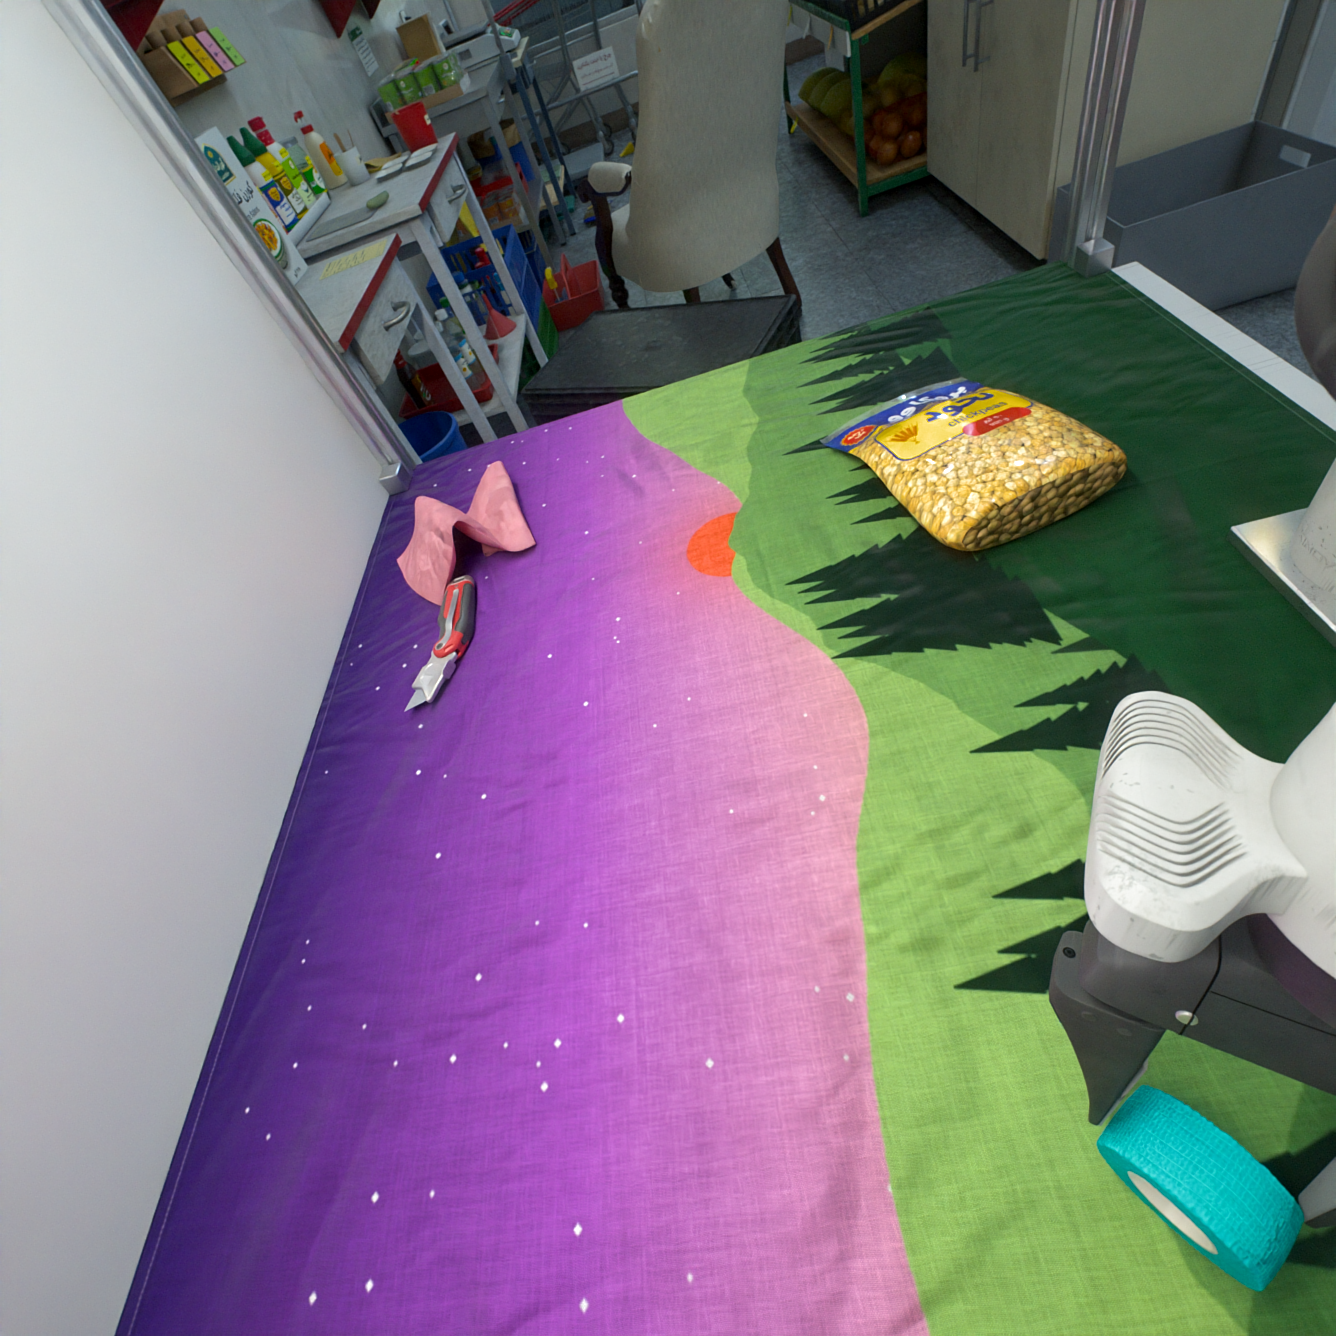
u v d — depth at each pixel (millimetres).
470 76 2889
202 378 615
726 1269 318
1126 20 616
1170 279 1704
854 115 2523
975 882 393
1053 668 465
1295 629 434
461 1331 331
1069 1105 320
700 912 428
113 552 487
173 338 593
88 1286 365
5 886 374
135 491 517
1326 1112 295
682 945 418
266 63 1959
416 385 1945
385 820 546
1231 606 457
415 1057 421
